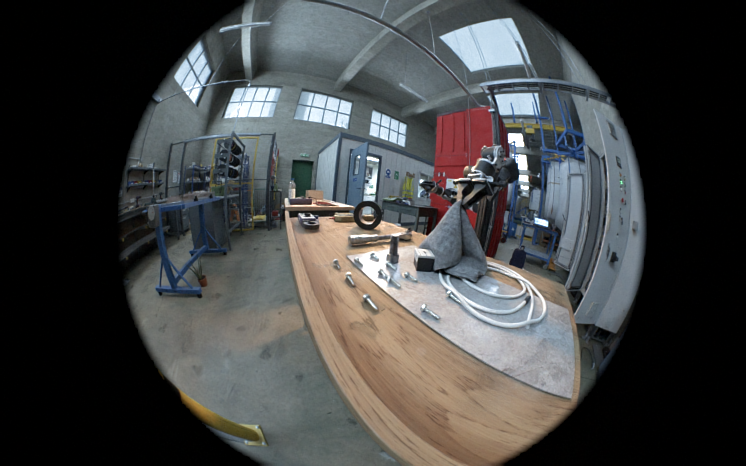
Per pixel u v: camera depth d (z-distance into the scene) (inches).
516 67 58.91
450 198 34.99
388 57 117.39
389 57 117.26
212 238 52.30
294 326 33.99
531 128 122.49
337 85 164.80
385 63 130.66
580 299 27.28
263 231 112.66
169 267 14.75
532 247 150.52
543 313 5.27
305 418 9.96
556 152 90.37
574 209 51.75
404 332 6.25
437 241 12.50
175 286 16.03
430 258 12.23
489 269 13.44
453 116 77.39
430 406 2.50
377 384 3.51
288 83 132.33
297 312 39.84
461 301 7.94
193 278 30.00
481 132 65.73
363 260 13.78
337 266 11.90
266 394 11.58
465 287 10.16
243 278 46.91
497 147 11.57
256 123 131.00
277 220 159.84
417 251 13.09
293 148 176.84
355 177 129.59
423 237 24.78
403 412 2.37
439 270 12.56
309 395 15.72
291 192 45.85
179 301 15.52
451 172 87.01
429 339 5.78
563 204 85.39
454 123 78.62
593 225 23.39
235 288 39.29
